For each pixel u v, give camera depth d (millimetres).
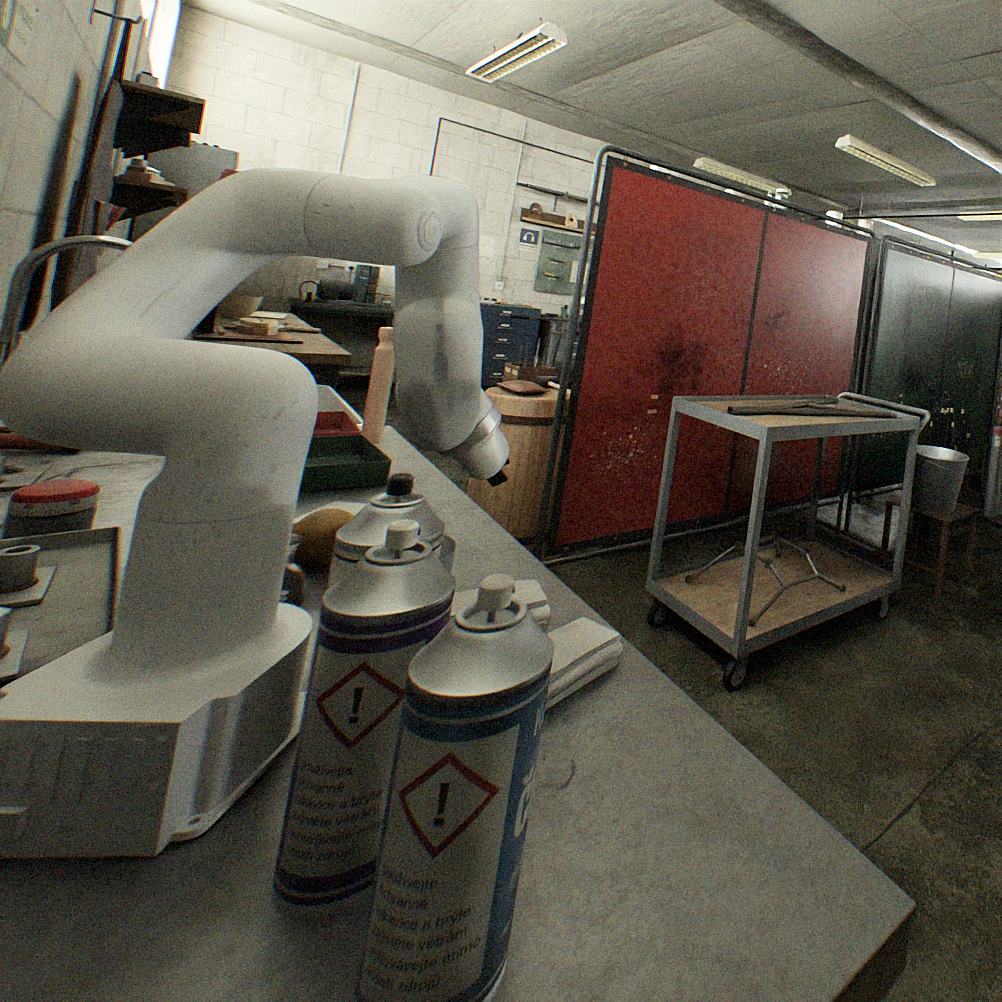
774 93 5288
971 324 4411
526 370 4761
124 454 950
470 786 278
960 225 10386
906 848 1426
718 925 345
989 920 1275
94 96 1988
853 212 9374
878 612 2484
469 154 6654
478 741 280
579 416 2227
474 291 674
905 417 2629
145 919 311
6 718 333
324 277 5795
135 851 340
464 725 278
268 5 4787
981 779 1681
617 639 572
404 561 352
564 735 475
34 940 296
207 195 497
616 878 365
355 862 329
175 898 322
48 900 314
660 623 2241
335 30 5135
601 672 556
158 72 4713
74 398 377
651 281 2420
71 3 1463
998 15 3553
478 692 281
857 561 2698
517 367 4749
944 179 7472
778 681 2010
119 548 627
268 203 514
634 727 494
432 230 565
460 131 6577
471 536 815
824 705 1916
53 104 1480
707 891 364
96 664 381
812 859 394
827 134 6228
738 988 314
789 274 2999
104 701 354
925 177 6700
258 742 399
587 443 2256
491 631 296
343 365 5940
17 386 375
